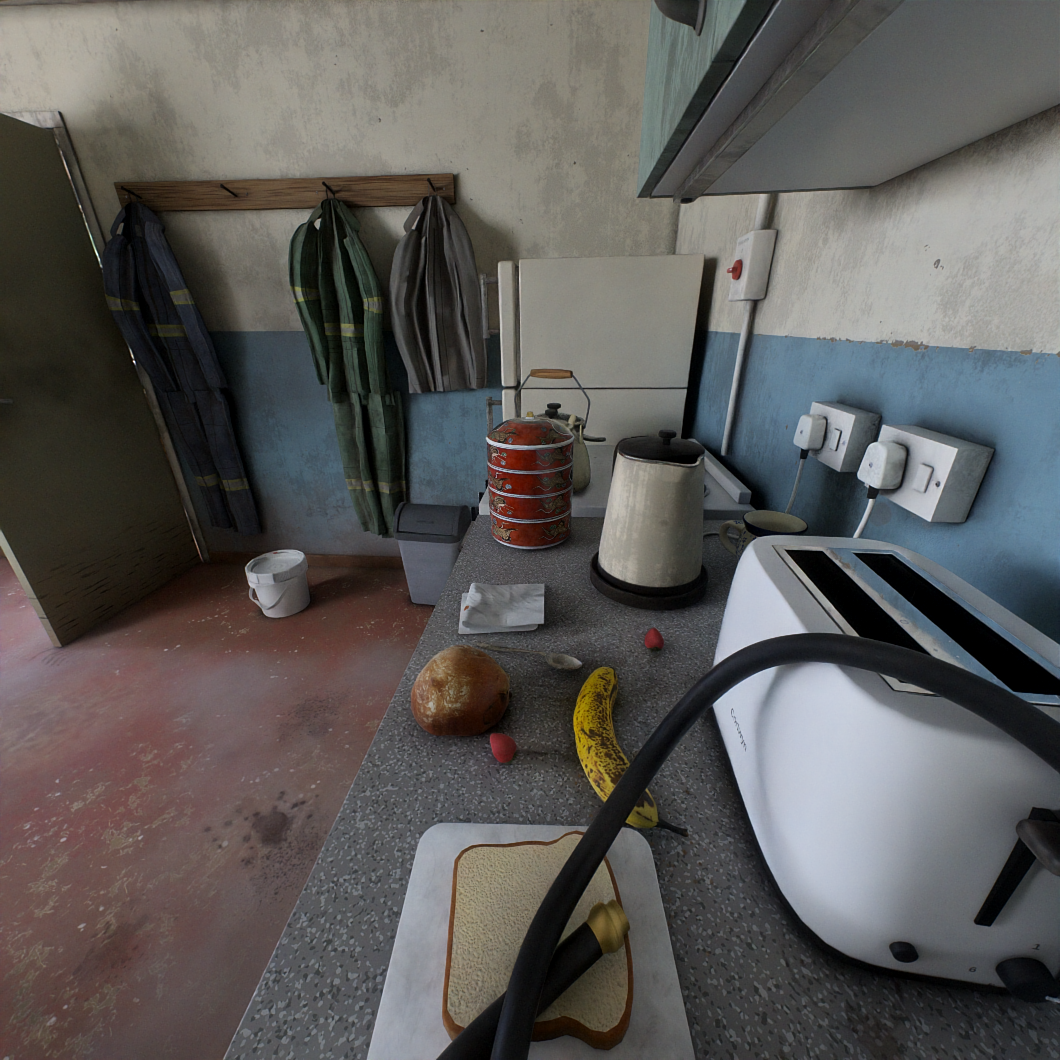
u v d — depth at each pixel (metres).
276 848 1.238
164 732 1.593
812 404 0.742
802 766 0.296
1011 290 0.456
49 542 1.948
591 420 1.536
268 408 2.314
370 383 2.119
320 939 0.315
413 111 1.789
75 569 2.051
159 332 2.104
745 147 0.460
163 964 1.024
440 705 0.448
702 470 0.629
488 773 0.426
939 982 0.285
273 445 2.392
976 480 0.479
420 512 2.134
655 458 0.609
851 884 0.274
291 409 2.306
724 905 0.330
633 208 1.851
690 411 1.591
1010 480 0.451
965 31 0.307
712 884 0.342
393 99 1.780
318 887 0.343
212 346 2.105
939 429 0.535
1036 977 0.258
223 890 1.151
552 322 1.426
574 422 1.196
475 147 1.817
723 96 0.384
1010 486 0.450
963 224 0.514
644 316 1.398
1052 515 0.412
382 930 0.319
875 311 0.652
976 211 0.498
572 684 0.528
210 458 2.415
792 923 0.320
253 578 2.097
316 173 1.897
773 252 0.977
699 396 1.489
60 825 1.309
